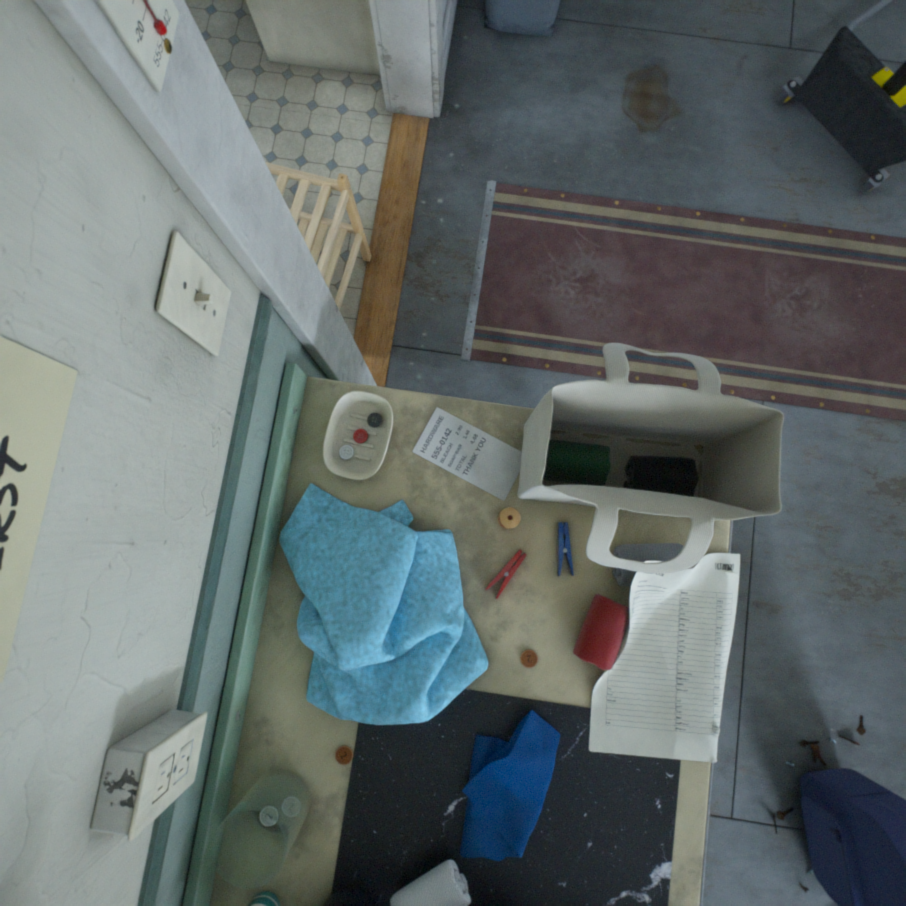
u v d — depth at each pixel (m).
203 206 0.484
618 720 0.765
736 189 1.834
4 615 0.341
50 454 0.359
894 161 1.739
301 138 1.863
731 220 1.816
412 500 0.806
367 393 0.802
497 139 1.860
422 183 1.841
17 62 0.297
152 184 0.426
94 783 0.465
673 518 0.802
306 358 0.870
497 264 1.799
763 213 1.823
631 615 0.743
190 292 0.492
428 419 0.822
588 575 0.792
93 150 0.360
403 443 0.817
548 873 0.741
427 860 0.744
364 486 0.809
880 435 1.728
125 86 0.354
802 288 1.785
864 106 1.719
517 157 1.851
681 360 1.756
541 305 1.781
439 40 1.618
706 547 0.626
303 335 0.792
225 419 0.614
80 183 0.354
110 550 0.441
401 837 0.748
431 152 1.855
